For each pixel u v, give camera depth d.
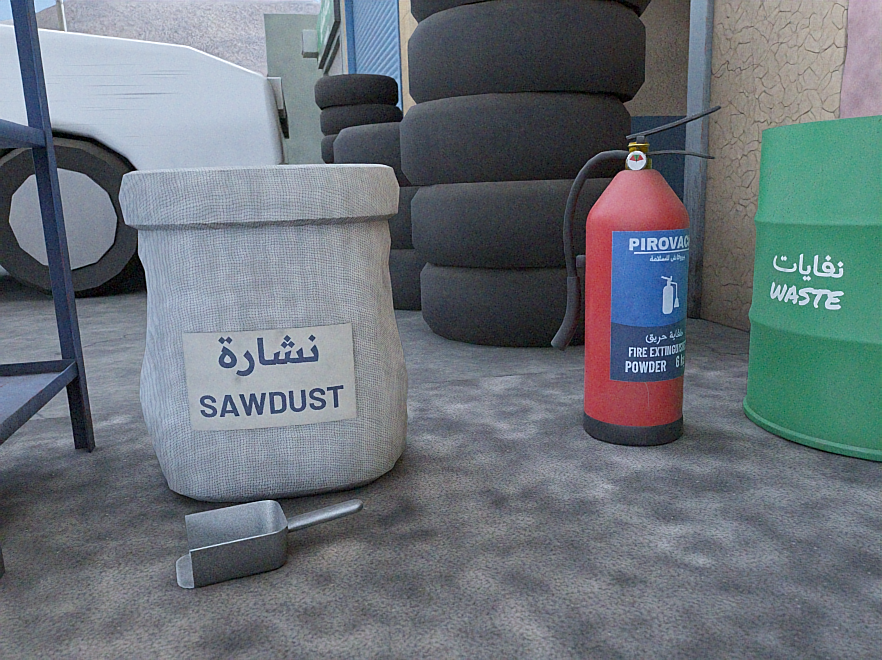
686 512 0.832
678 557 0.732
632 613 0.640
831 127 0.933
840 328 0.960
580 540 0.775
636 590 0.676
